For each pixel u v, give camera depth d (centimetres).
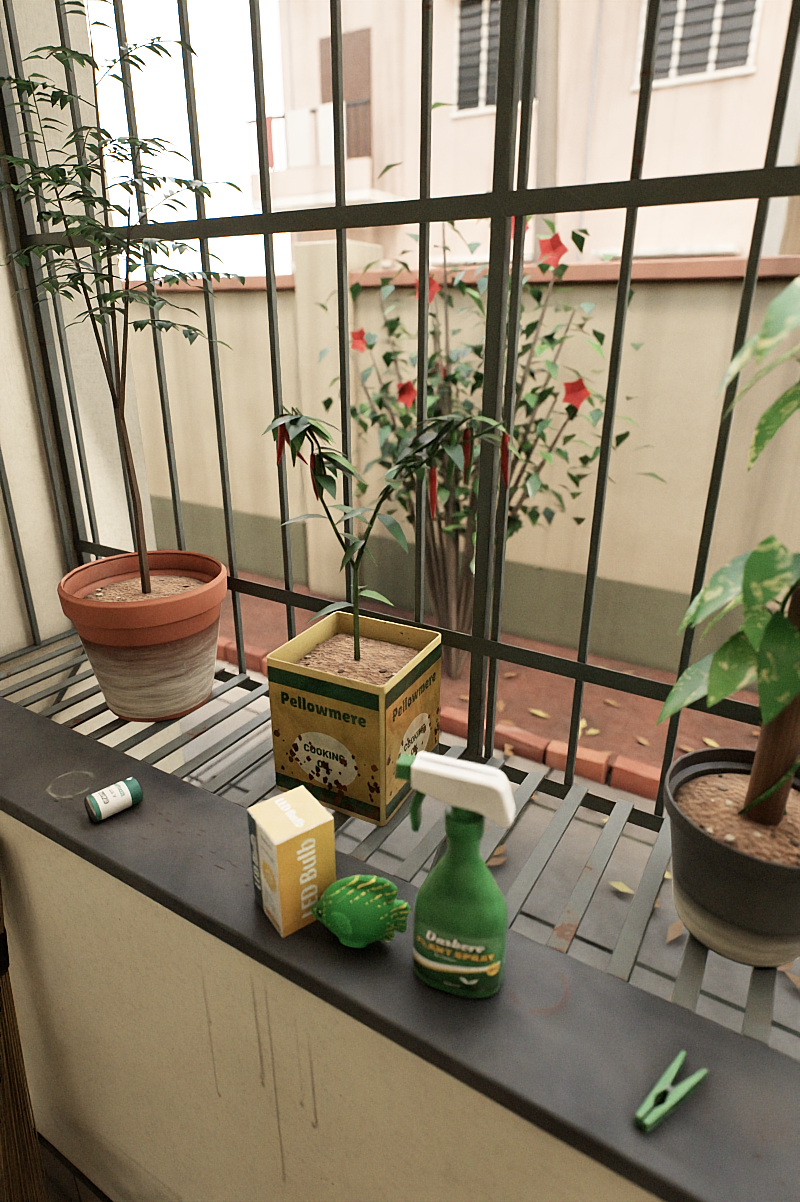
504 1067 55.9
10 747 97.3
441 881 58.8
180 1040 84.9
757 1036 58.7
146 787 89.1
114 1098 102.8
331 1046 67.7
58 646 133.5
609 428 74.2
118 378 92.8
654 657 314.7
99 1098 106.1
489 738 95.5
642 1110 51.8
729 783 70.1
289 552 104.7
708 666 61.4
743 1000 164.0
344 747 80.7
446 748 99.8
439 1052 57.3
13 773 91.7
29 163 91.0
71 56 81.4
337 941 67.2
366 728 78.2
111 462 135.6
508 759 253.5
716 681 57.8
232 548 110.5
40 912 95.2
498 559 86.1
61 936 94.0
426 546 295.5
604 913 187.9
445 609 295.6
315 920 69.5
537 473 238.8
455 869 57.9
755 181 60.9
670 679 307.4
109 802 82.3
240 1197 90.4
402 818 84.1
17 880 95.8
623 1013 60.3
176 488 113.1
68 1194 128.1
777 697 53.9
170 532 461.2
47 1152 126.7
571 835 216.3
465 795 55.4
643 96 63.4
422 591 94.2
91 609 92.7
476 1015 60.1
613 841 80.5
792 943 62.6
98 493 134.4
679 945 178.4
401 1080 63.4
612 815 84.7
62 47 82.7
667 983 168.1
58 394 121.5
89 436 130.4
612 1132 51.5
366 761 79.8
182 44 78.8
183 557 112.9
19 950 104.0
